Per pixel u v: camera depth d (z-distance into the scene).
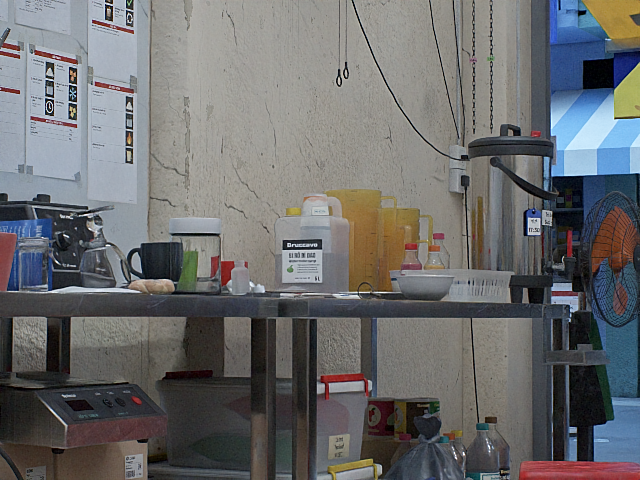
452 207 6.065
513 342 6.092
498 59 6.100
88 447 3.036
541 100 6.291
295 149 4.987
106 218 4.089
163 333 4.227
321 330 5.116
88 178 4.021
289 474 3.472
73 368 3.961
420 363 5.781
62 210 3.382
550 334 6.293
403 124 5.693
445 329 5.985
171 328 4.216
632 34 7.901
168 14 4.262
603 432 11.037
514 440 6.081
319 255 4.419
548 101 6.337
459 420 6.085
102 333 4.071
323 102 5.158
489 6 6.125
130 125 4.187
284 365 4.898
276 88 4.889
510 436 6.045
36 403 2.793
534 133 4.711
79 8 4.005
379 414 4.826
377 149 5.502
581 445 5.073
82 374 3.993
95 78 4.055
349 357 5.285
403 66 5.702
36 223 3.206
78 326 3.983
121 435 2.919
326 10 5.189
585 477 3.326
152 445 4.228
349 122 5.319
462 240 6.136
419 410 4.714
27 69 3.814
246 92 4.729
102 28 4.087
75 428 2.789
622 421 12.226
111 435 2.890
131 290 3.014
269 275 4.829
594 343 5.138
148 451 4.233
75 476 2.998
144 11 4.259
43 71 3.868
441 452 4.192
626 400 15.375
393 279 4.633
